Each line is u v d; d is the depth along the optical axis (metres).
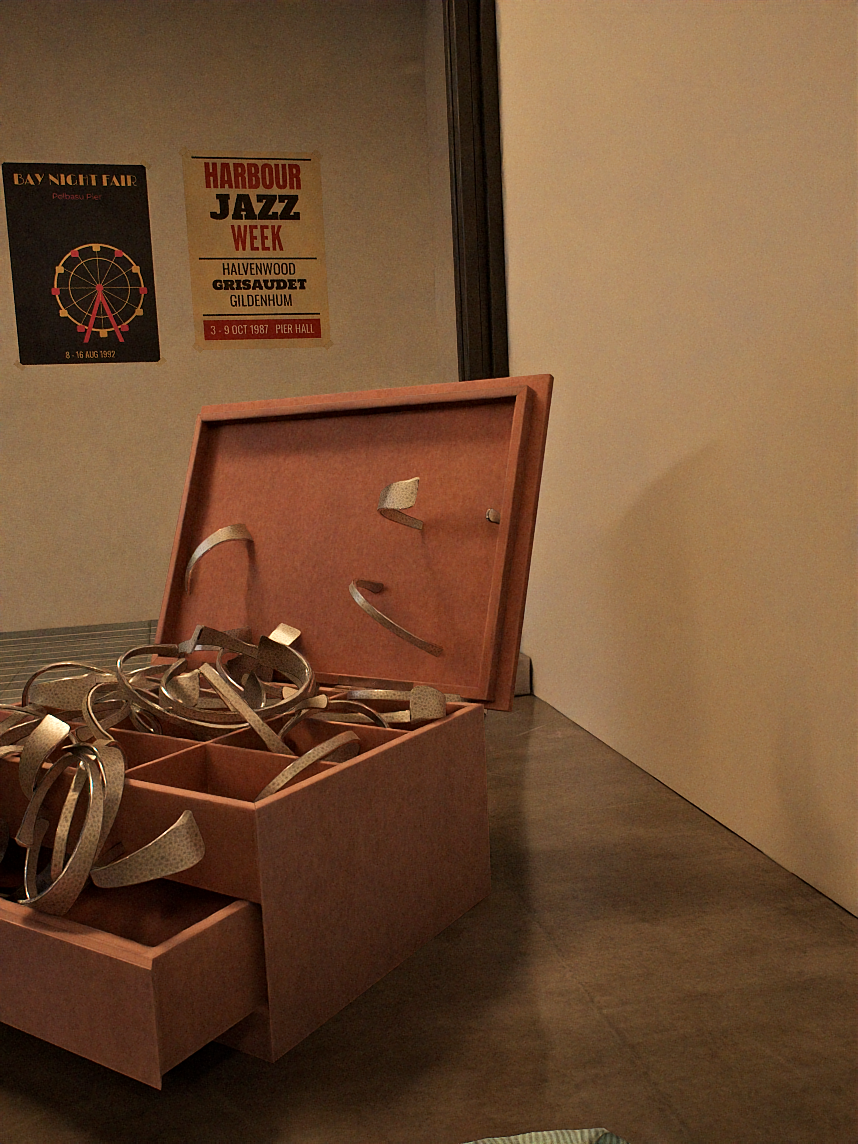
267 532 0.644
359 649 0.585
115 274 3.056
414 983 0.445
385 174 3.217
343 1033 0.409
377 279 3.245
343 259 3.213
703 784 0.632
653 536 0.677
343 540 0.609
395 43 3.182
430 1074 0.379
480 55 0.931
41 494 3.072
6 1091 0.381
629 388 0.698
